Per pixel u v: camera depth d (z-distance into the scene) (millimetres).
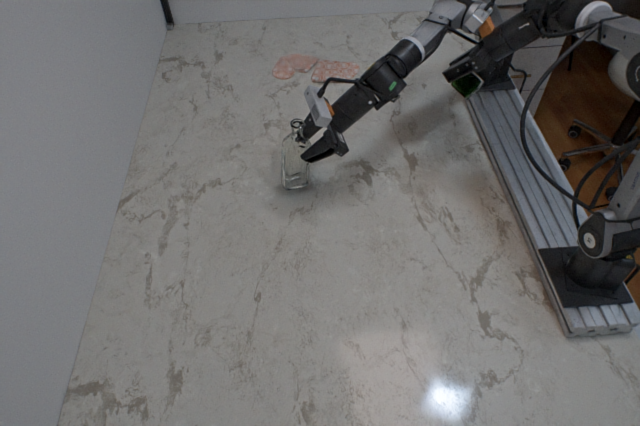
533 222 975
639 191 691
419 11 1627
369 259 972
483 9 872
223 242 1008
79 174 907
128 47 1211
